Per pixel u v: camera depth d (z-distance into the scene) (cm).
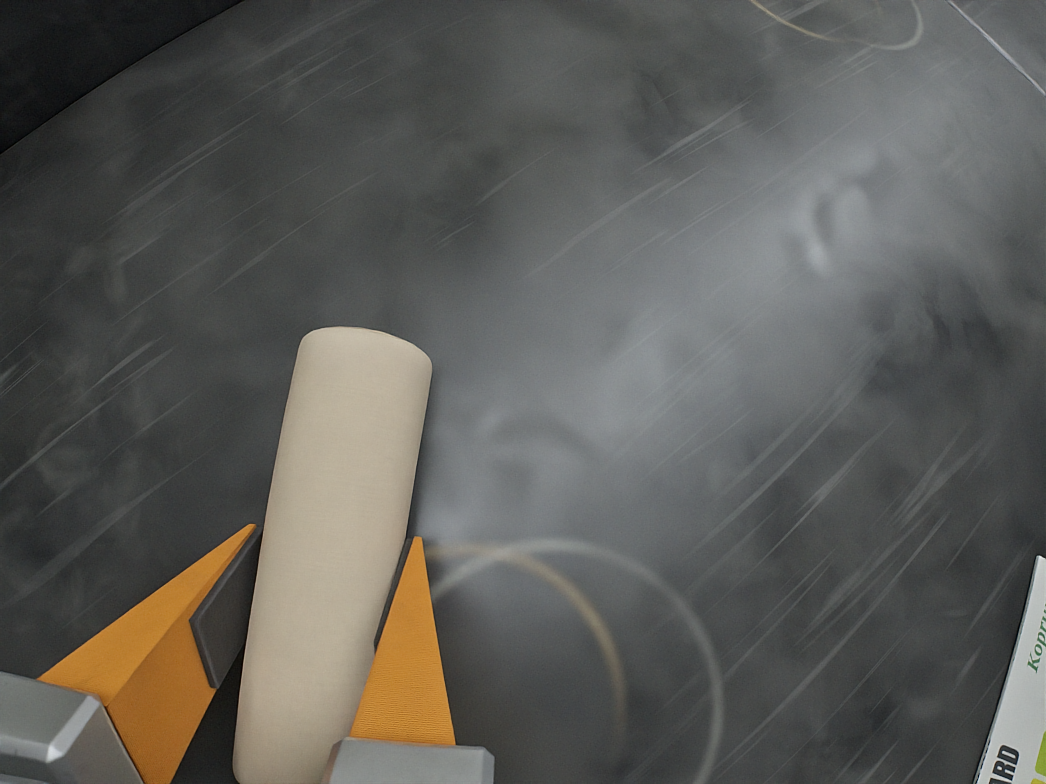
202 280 15.2
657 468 14.6
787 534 14.4
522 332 15.4
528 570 13.7
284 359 14.7
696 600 13.8
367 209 16.1
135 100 16.8
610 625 13.5
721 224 16.7
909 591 14.1
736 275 16.3
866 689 13.3
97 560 13.0
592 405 15.0
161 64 17.3
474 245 16.0
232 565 10.7
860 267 16.7
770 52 19.0
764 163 17.5
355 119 16.9
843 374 15.7
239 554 11.1
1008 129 19.3
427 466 14.3
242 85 17.1
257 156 16.4
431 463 14.3
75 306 14.7
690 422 15.0
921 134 18.6
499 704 12.8
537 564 13.8
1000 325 16.6
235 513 13.6
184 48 17.5
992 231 17.7
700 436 14.9
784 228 16.9
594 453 14.6
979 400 15.8
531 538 13.9
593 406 14.9
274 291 15.2
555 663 13.2
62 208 15.6
